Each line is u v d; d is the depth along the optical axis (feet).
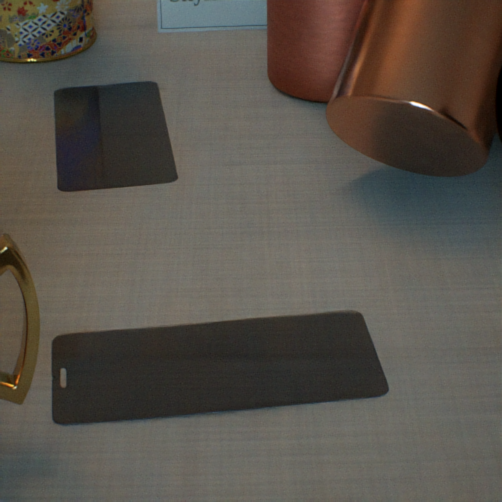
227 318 1.793
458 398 1.628
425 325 1.770
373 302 1.822
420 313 1.796
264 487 1.490
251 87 2.473
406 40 1.949
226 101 2.419
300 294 1.843
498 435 1.563
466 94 1.936
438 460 1.526
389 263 1.912
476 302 1.817
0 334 1.765
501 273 1.883
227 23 2.728
